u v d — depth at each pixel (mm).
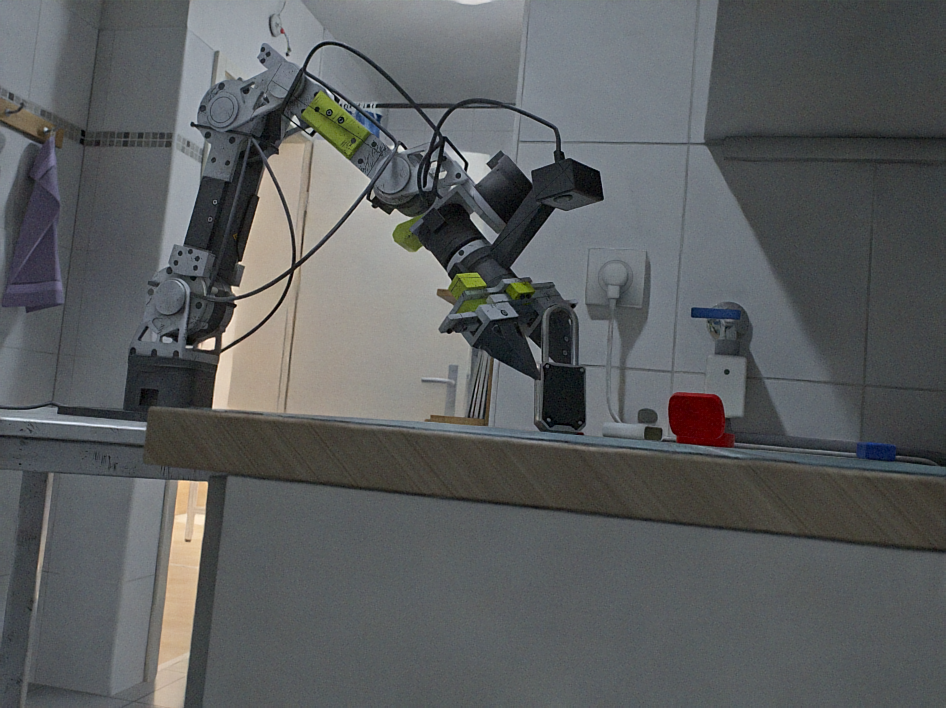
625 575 357
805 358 1173
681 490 353
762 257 1198
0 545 2484
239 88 996
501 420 1258
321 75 3652
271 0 3203
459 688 368
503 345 838
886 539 334
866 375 1154
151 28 2701
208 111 1002
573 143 1275
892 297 1156
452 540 374
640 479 357
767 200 1204
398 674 374
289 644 386
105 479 2586
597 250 1240
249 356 3522
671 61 1253
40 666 2574
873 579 336
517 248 892
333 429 389
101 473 794
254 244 3565
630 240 1241
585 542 362
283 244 3536
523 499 367
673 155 1239
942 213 1152
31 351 2552
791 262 1189
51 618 2581
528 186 896
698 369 1203
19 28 2422
